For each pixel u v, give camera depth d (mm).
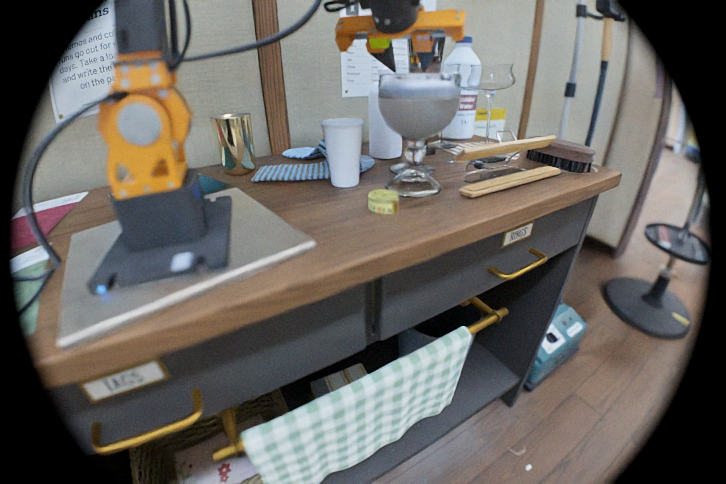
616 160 1566
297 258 308
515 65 963
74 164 515
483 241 448
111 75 488
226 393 328
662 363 1041
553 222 540
